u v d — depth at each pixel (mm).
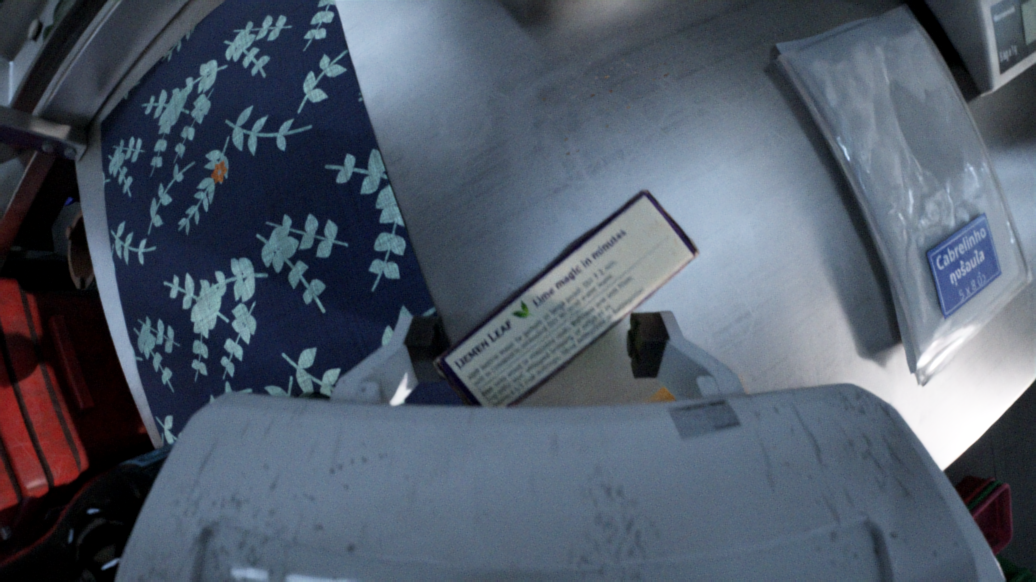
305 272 197
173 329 214
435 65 186
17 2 214
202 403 213
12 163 255
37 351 317
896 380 164
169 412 219
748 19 165
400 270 191
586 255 111
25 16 231
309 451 76
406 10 186
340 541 60
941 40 145
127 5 170
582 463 73
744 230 173
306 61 193
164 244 212
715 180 173
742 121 169
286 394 203
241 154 200
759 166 170
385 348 117
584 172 180
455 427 82
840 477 62
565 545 60
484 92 184
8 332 281
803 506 59
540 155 182
